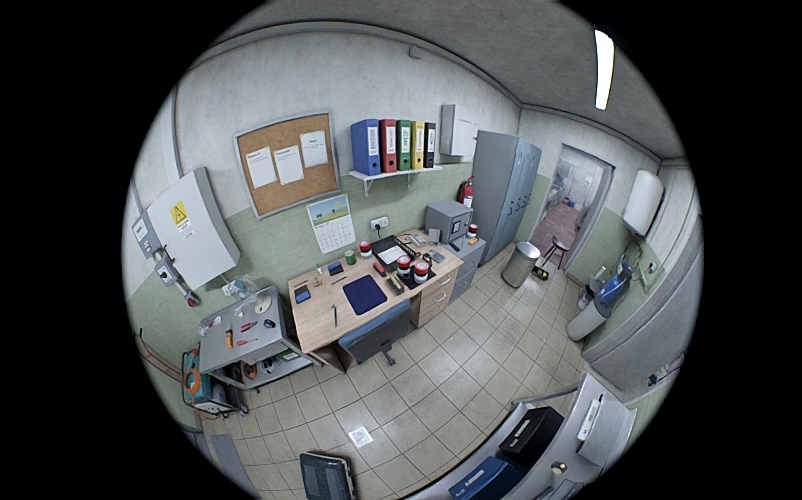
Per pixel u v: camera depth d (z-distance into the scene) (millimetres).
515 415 720
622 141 626
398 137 813
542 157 1816
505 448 471
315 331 795
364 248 1231
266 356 687
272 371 896
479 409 936
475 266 1776
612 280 978
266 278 938
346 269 1205
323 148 787
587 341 1136
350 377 1162
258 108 403
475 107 1246
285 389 927
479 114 1330
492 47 504
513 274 1929
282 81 387
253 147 510
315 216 1000
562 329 1419
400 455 644
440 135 1240
